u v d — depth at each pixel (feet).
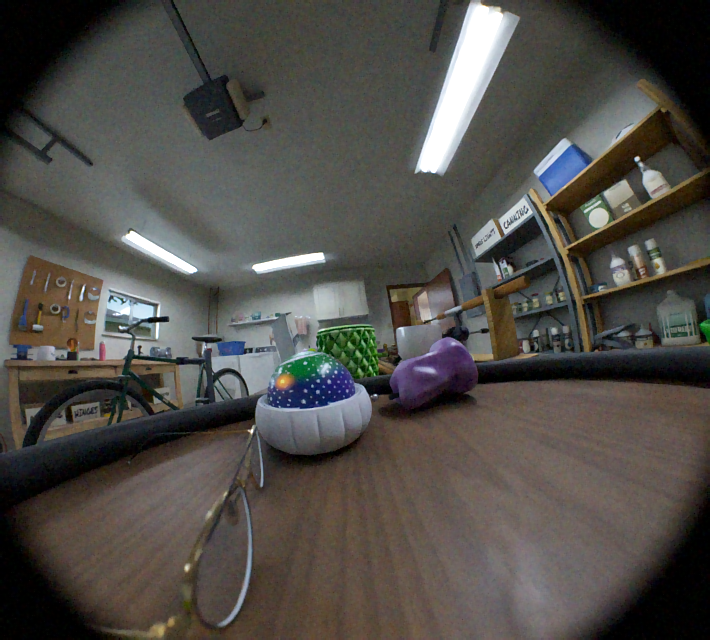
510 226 3.526
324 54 1.191
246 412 0.701
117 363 3.247
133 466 0.201
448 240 8.608
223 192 4.242
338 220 7.088
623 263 0.973
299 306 11.855
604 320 1.797
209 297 10.756
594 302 1.953
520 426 0.322
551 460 0.168
